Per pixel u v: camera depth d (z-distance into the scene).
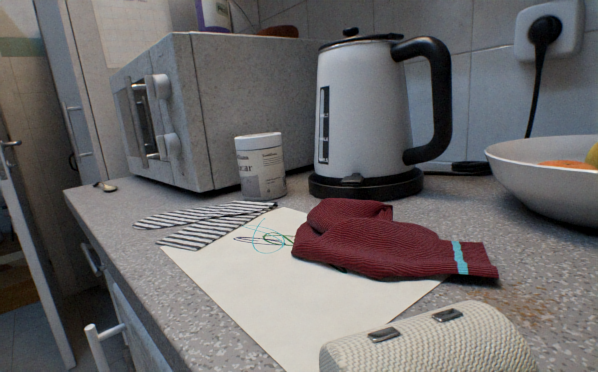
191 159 0.520
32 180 1.873
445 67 0.369
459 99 0.589
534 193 0.294
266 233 0.363
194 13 0.972
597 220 0.269
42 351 1.578
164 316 0.228
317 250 0.274
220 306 0.232
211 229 0.388
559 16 0.428
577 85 0.459
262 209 0.440
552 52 0.444
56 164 1.947
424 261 0.252
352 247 0.280
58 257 2.021
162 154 0.533
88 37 0.808
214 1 0.556
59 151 1.947
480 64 0.548
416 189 0.450
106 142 0.875
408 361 0.112
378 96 0.416
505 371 0.114
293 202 0.474
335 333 0.192
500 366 0.114
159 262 0.319
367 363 0.112
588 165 0.318
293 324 0.205
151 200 0.583
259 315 0.217
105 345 1.579
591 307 0.190
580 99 0.460
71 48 0.790
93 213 0.537
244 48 0.543
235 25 1.059
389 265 0.244
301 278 0.259
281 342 0.190
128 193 0.669
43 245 2.003
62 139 1.947
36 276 1.296
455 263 0.236
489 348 0.117
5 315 1.942
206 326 0.213
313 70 0.651
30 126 1.835
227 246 0.338
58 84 1.129
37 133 1.861
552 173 0.267
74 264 2.096
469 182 0.481
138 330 0.328
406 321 0.132
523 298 0.206
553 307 0.194
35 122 1.847
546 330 0.177
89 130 0.845
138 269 0.308
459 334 0.121
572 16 0.418
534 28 0.437
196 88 0.501
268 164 0.483
